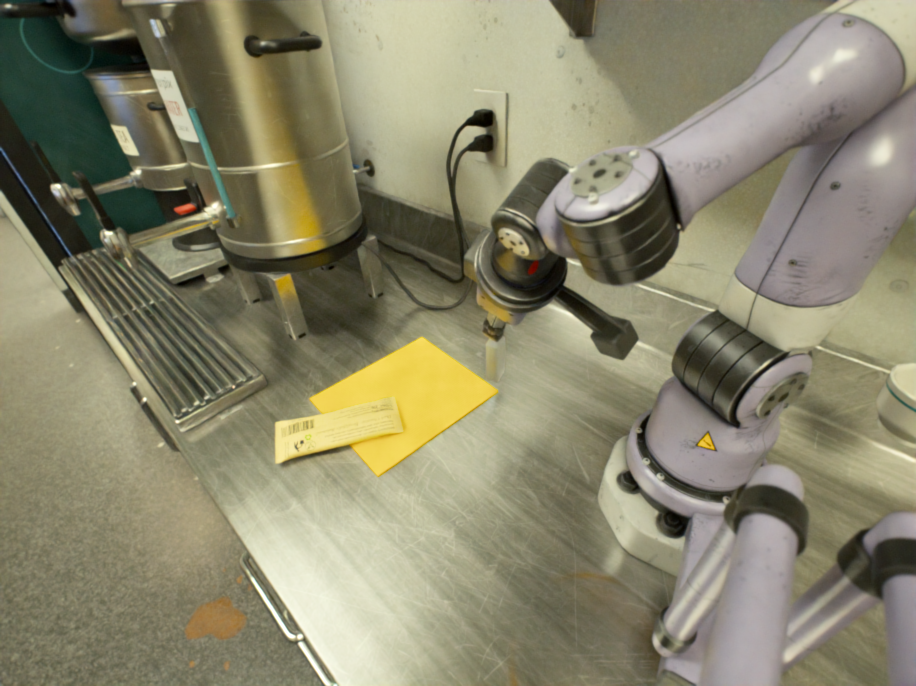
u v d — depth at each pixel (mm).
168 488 1566
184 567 1340
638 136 580
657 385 620
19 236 3465
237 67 516
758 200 520
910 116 223
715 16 468
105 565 1355
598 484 498
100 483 1595
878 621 381
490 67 684
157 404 629
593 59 574
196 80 521
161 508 1504
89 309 842
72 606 1264
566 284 740
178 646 1173
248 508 492
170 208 907
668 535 399
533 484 502
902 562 147
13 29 836
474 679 360
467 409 594
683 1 481
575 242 206
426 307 795
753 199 523
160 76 539
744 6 449
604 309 710
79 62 917
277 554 449
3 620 1242
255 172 588
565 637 381
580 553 438
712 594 232
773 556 146
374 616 400
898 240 452
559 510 475
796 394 319
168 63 518
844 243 253
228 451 557
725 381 313
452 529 463
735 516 170
